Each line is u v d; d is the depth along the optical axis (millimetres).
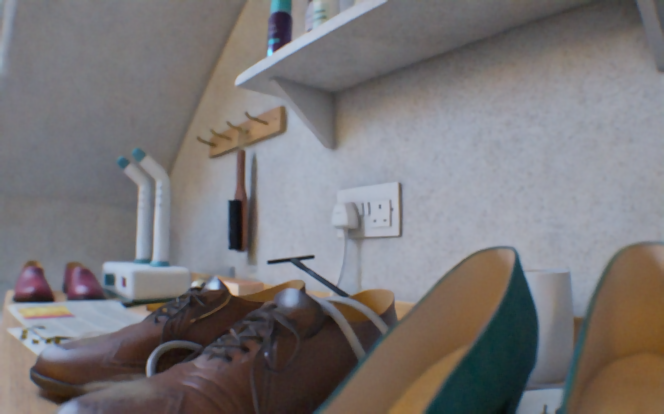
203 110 1287
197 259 1231
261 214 965
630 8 401
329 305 301
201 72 1243
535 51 497
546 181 480
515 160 514
